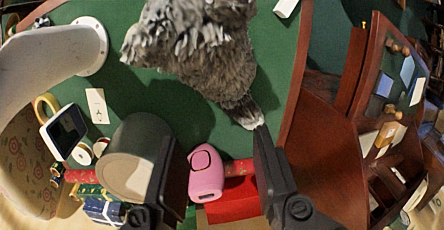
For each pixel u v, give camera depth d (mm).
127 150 220
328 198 439
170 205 63
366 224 264
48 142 190
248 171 418
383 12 686
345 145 375
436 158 301
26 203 236
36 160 344
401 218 296
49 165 431
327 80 775
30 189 275
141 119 297
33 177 308
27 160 288
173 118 345
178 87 307
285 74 322
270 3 230
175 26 93
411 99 355
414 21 625
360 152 325
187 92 316
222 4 82
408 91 325
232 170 410
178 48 106
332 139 431
